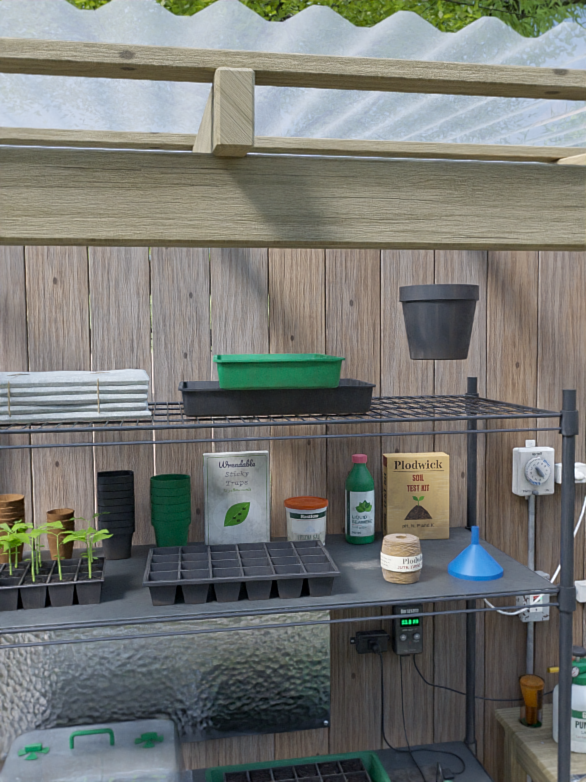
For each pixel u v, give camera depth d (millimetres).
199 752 1849
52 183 721
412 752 1869
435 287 1528
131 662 1802
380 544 1734
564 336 1947
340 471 1866
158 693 1817
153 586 1341
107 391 1360
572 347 1953
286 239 763
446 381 1899
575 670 1764
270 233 760
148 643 1806
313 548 1535
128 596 1403
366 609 1900
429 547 1705
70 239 728
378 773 1697
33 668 1763
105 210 731
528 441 1944
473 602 1888
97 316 1741
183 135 1196
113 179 730
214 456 1690
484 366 1914
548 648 1996
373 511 1745
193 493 1806
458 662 1953
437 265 1876
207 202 747
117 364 1756
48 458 1742
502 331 1917
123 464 1773
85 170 725
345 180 770
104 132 1175
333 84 736
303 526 1690
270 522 1844
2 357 1711
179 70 693
